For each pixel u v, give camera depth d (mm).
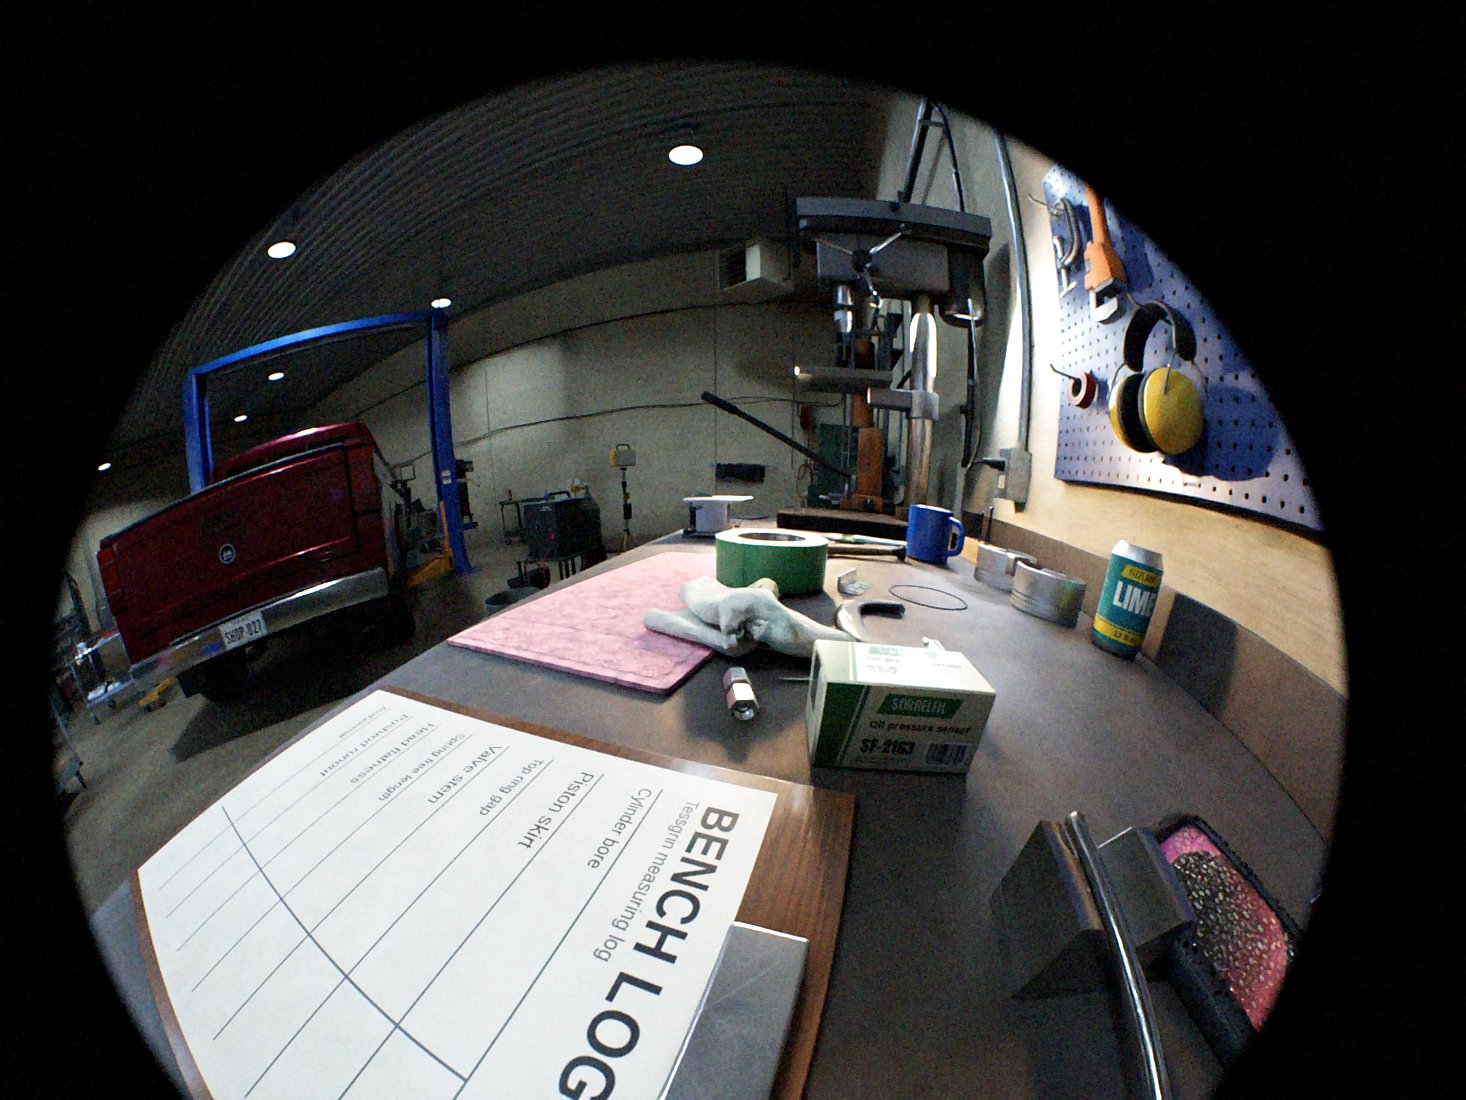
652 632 326
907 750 177
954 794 168
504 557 5974
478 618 3305
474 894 123
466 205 2322
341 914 106
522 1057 79
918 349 709
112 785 1081
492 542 7856
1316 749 86
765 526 976
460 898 121
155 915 71
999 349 673
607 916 120
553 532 2420
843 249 569
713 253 4215
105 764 1228
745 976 96
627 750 196
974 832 148
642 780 177
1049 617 405
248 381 4095
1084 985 77
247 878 107
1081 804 152
